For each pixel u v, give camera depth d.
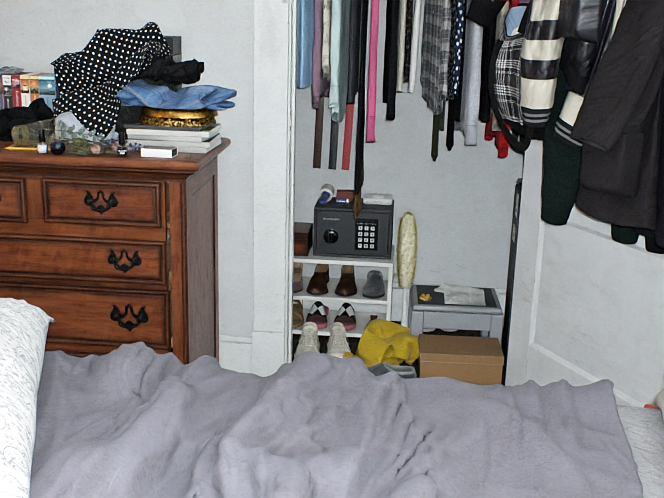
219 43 2.959
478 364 3.265
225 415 1.572
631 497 1.346
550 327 2.902
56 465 1.283
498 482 1.389
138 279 2.687
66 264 2.694
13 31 3.011
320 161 3.730
